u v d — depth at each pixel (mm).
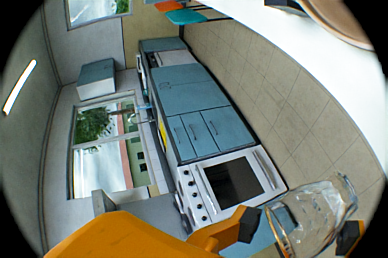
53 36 2227
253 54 1621
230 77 2156
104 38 2814
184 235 1686
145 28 2991
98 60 3110
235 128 1856
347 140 847
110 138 2508
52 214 1546
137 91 3076
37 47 1884
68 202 1711
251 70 1729
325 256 954
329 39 272
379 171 576
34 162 1739
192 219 1380
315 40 313
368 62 192
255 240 1144
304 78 1122
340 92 292
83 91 2710
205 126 1838
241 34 1692
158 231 74
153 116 2700
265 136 1762
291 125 1377
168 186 2027
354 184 788
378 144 205
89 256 53
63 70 2877
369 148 665
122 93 3053
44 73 2296
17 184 1187
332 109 938
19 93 1476
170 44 3061
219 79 2440
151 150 2337
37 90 2046
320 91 1008
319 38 299
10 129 1239
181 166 1555
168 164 2183
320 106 1040
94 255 55
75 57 2815
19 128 1462
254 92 1780
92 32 2605
